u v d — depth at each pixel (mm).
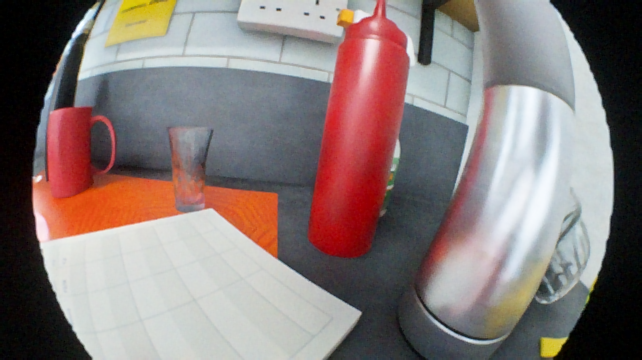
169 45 225
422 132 335
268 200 235
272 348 64
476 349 54
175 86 238
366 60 114
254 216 190
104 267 67
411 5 275
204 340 58
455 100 344
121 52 199
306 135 299
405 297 94
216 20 231
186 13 214
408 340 77
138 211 144
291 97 279
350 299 109
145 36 204
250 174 298
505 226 53
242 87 261
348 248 145
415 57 306
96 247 75
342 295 112
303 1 219
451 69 324
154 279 78
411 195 366
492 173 60
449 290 66
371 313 100
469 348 55
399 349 76
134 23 186
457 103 347
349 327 80
